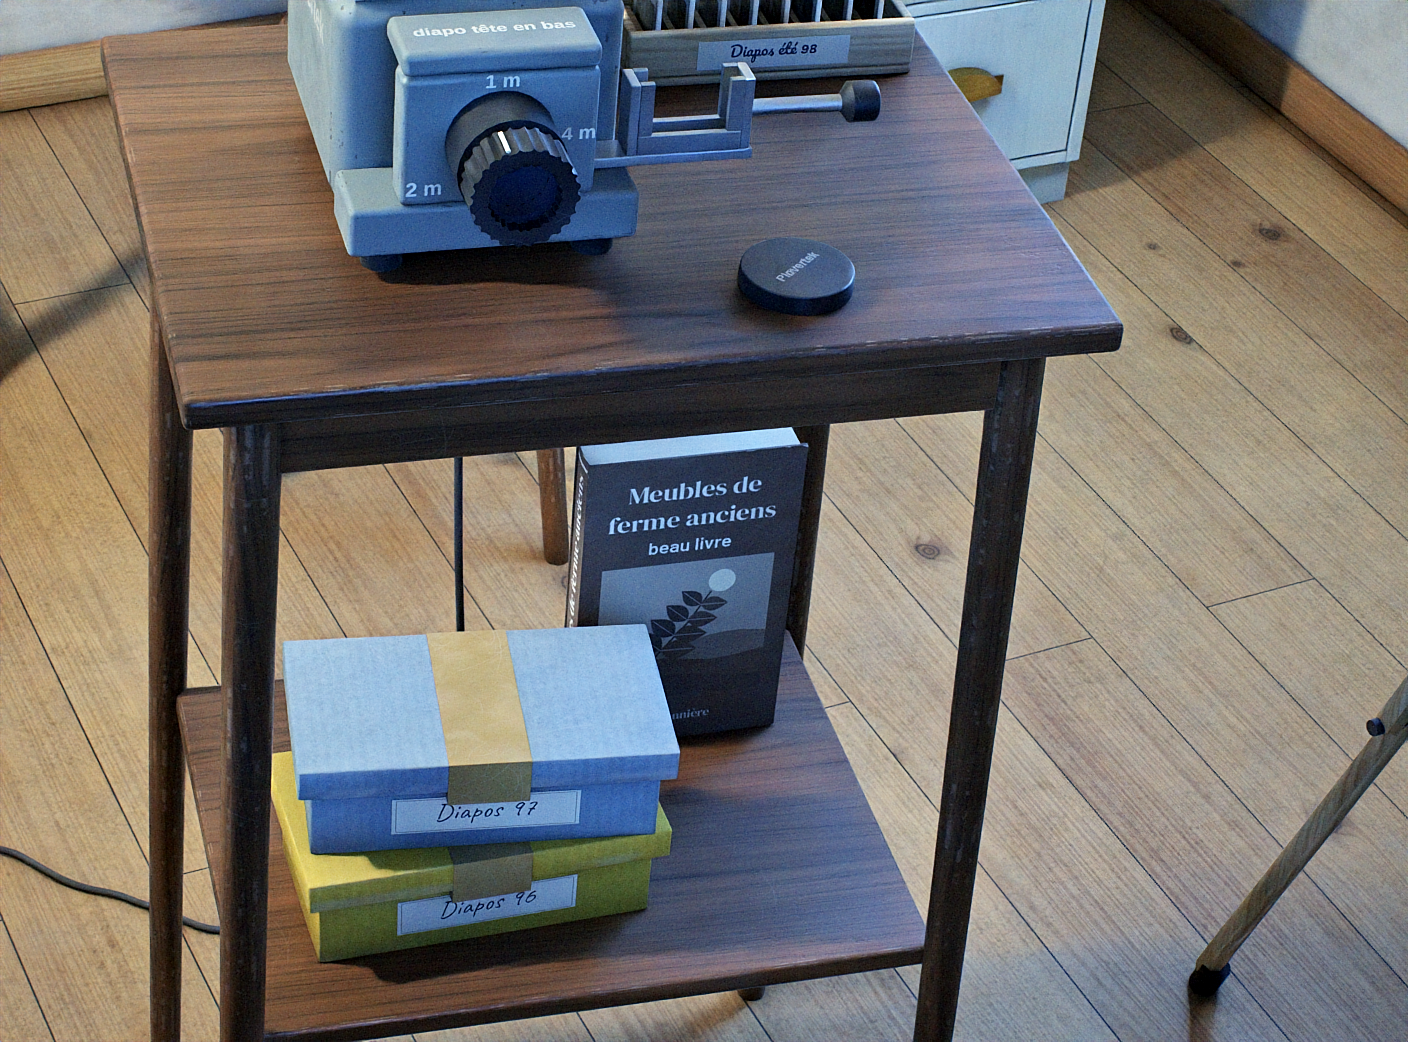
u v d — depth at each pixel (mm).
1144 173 3383
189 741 1902
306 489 2767
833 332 1488
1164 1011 2301
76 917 2291
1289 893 2421
